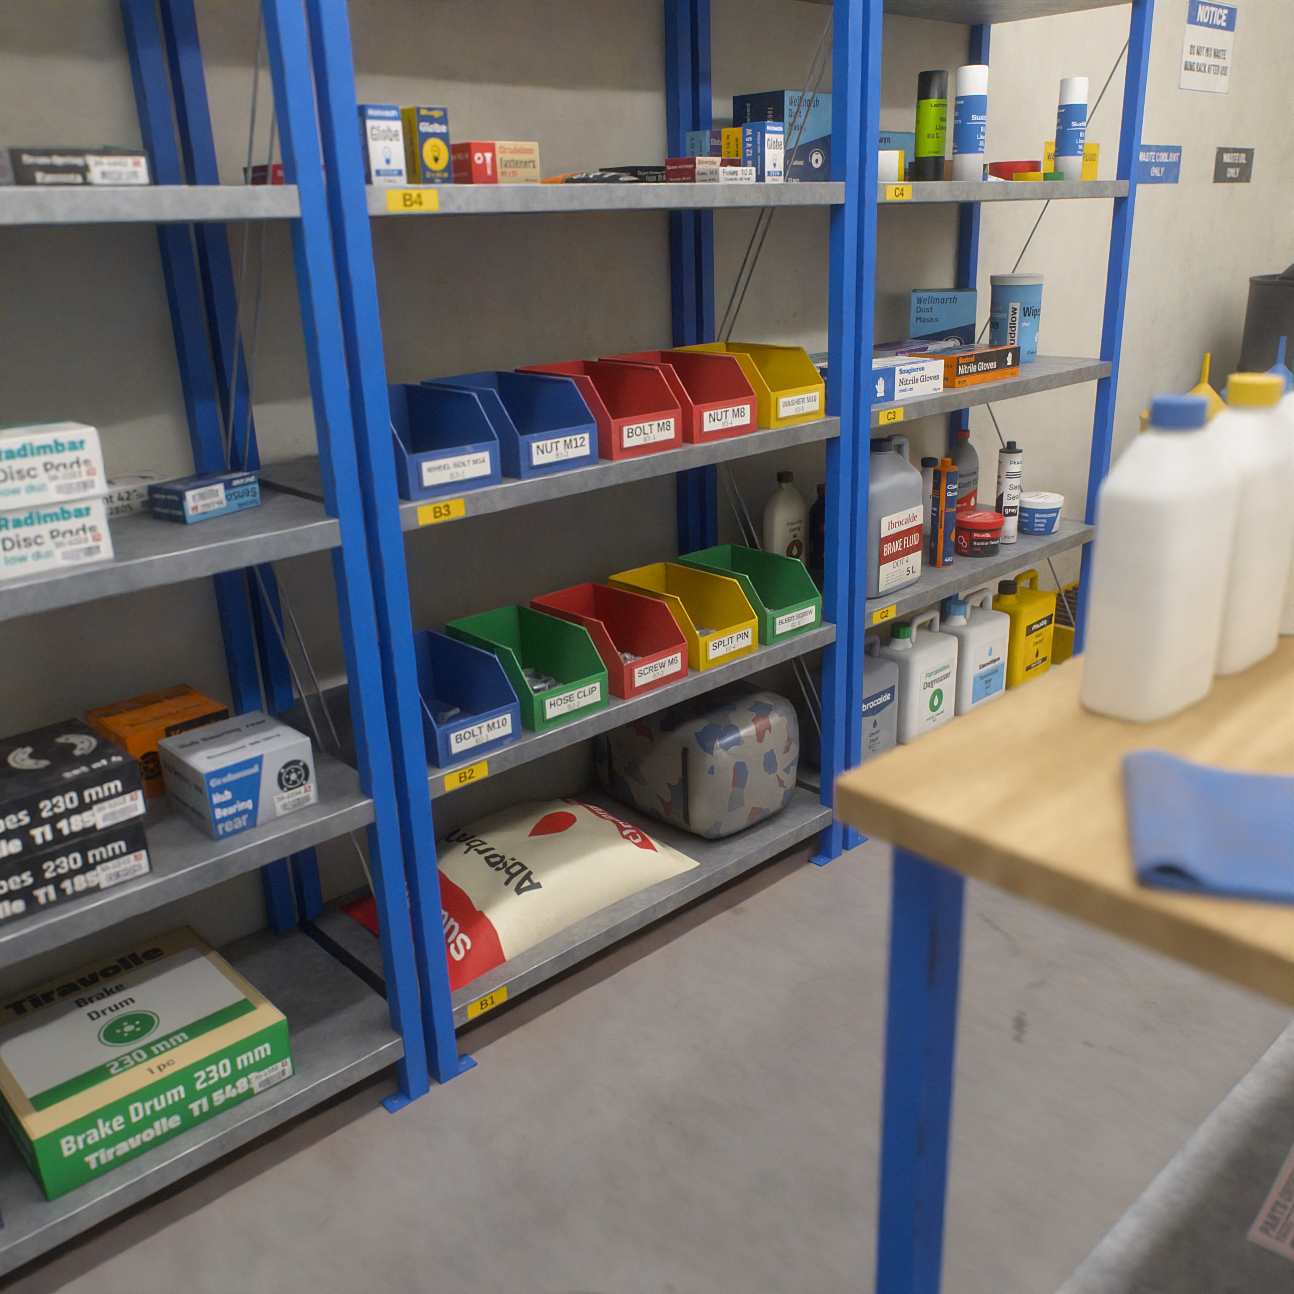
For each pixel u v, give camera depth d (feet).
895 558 8.106
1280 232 14.108
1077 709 3.062
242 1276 5.076
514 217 6.988
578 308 7.456
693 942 7.313
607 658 6.532
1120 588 2.890
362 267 4.848
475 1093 6.101
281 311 6.158
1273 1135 4.687
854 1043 6.378
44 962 6.079
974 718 3.029
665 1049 6.379
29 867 4.575
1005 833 2.467
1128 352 12.472
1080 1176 5.456
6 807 4.468
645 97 7.442
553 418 6.168
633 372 6.505
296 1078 5.661
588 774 8.442
